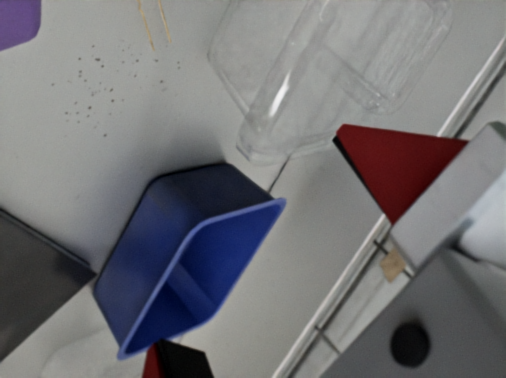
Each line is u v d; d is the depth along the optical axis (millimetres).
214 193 527
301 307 637
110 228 525
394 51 578
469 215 130
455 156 143
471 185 132
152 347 188
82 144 448
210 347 703
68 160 449
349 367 122
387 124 583
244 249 578
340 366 123
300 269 637
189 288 607
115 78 432
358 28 587
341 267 612
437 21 555
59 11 373
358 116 599
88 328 592
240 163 593
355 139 169
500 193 129
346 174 607
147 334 558
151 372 182
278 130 601
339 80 609
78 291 525
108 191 496
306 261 633
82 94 421
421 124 565
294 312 642
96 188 485
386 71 583
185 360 187
